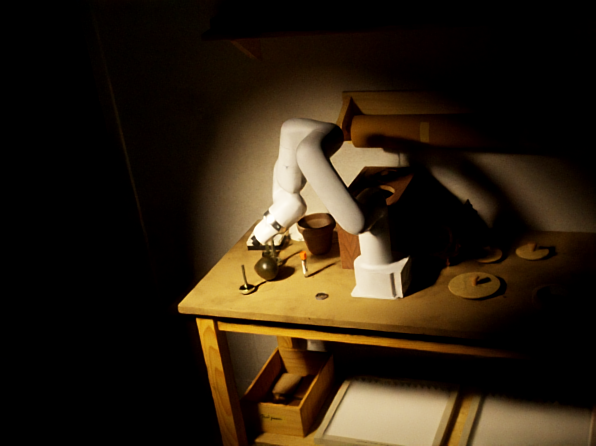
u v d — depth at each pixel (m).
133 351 3.624
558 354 2.034
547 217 2.443
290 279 2.403
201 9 2.556
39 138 4.859
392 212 2.277
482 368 2.752
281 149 2.205
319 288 2.333
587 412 2.483
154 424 3.142
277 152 2.678
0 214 5.224
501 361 2.714
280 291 2.348
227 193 2.818
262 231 2.307
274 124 2.638
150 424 3.145
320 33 2.246
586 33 2.181
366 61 2.436
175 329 3.178
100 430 3.154
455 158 2.467
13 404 3.388
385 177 2.538
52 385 3.473
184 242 2.978
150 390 3.344
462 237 2.490
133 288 4.151
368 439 2.515
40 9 4.467
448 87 2.381
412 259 2.410
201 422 3.114
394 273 2.202
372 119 2.393
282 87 2.571
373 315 2.168
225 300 2.345
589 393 2.647
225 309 2.300
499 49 2.283
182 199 2.898
